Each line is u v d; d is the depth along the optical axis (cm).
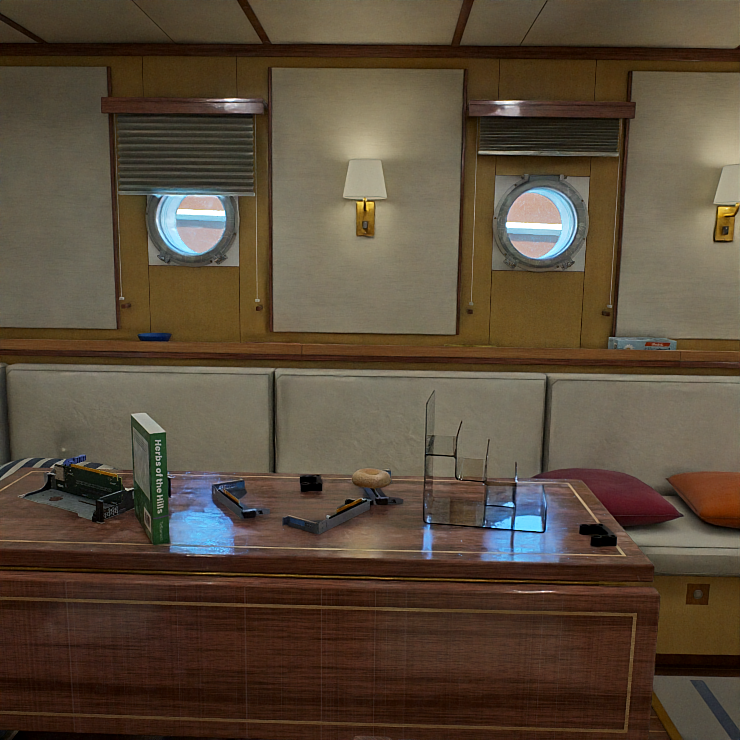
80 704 129.9
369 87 272.1
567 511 153.4
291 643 127.0
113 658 128.3
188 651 127.7
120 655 128.2
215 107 264.4
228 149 270.5
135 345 271.5
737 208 265.8
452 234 279.7
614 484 232.1
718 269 279.1
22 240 284.3
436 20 241.5
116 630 127.4
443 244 280.4
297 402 262.0
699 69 269.2
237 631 126.9
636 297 281.6
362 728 129.2
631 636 125.2
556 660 126.2
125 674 128.7
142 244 284.5
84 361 274.0
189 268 285.5
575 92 271.6
